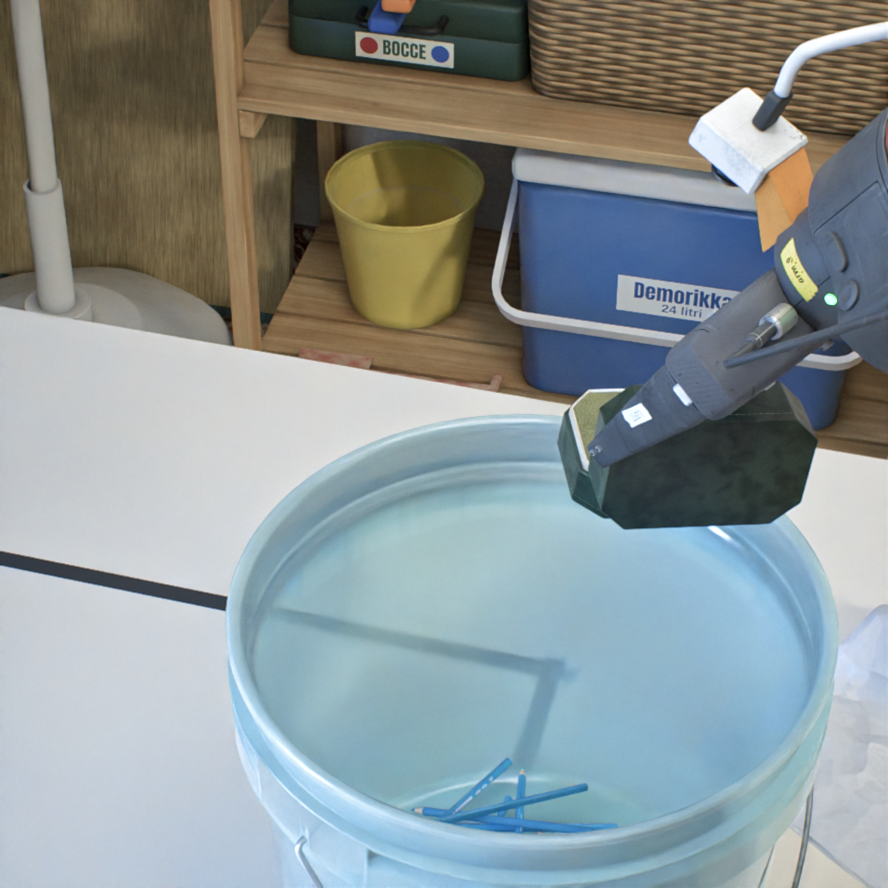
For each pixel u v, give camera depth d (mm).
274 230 2983
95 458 1685
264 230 2986
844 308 905
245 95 2491
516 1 2464
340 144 2971
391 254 2753
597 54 2432
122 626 1552
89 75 2939
